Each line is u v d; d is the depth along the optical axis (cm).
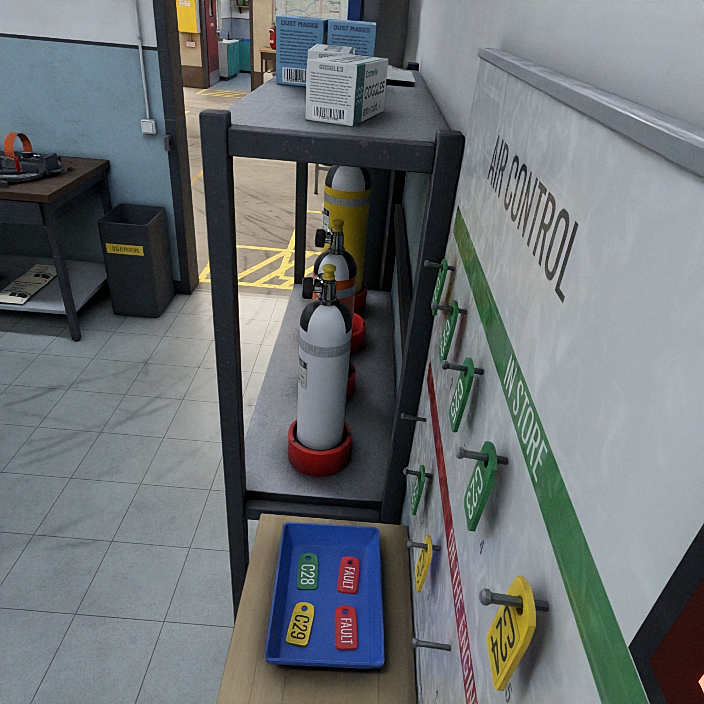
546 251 37.3
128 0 295.0
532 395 37.6
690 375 20.4
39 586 194.5
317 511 127.4
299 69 125.9
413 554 87.0
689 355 20.5
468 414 56.7
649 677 17.6
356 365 176.1
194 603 193.6
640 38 31.3
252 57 1144.0
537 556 34.1
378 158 84.2
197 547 213.0
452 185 85.4
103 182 341.5
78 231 365.8
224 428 113.5
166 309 367.1
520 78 46.4
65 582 196.6
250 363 321.2
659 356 22.5
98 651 177.3
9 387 286.0
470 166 67.3
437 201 86.8
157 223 339.8
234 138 83.5
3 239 371.0
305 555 103.2
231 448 116.4
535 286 38.9
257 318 366.2
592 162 30.9
